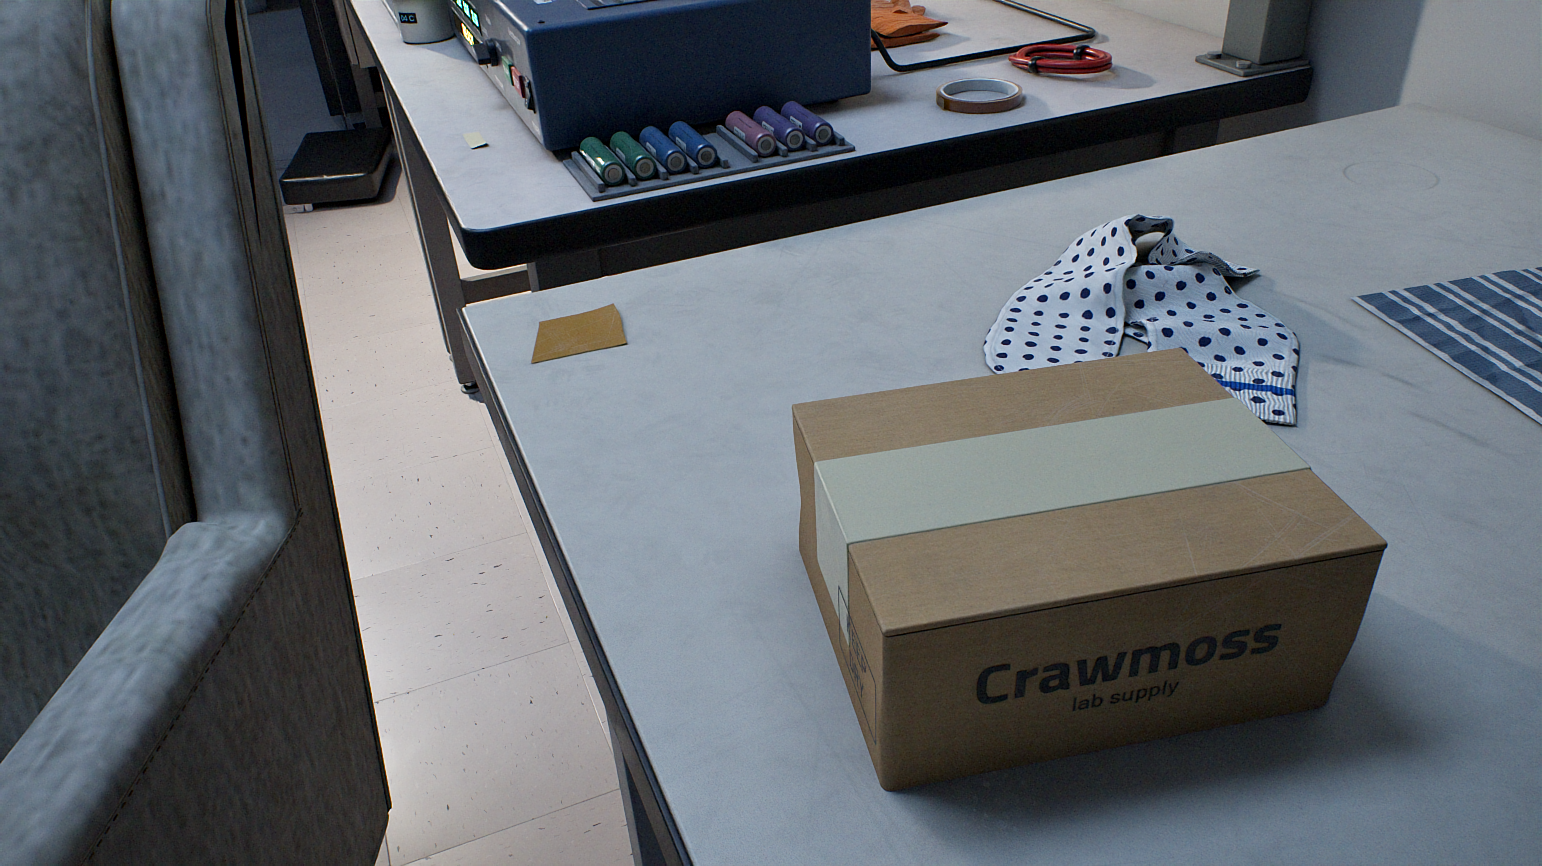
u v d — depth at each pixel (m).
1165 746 0.373
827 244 0.727
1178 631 0.348
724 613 0.438
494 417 0.605
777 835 0.352
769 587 0.450
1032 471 0.385
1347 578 0.350
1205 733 0.376
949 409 0.422
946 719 0.350
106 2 0.847
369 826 1.055
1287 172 0.788
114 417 0.842
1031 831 0.348
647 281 0.695
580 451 0.540
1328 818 0.346
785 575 0.456
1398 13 0.913
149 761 0.695
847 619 0.376
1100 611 0.337
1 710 0.919
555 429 0.558
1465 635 0.407
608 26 0.852
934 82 1.013
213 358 0.882
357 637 1.055
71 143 0.807
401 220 3.246
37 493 0.831
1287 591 0.348
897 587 0.340
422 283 2.875
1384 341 0.586
